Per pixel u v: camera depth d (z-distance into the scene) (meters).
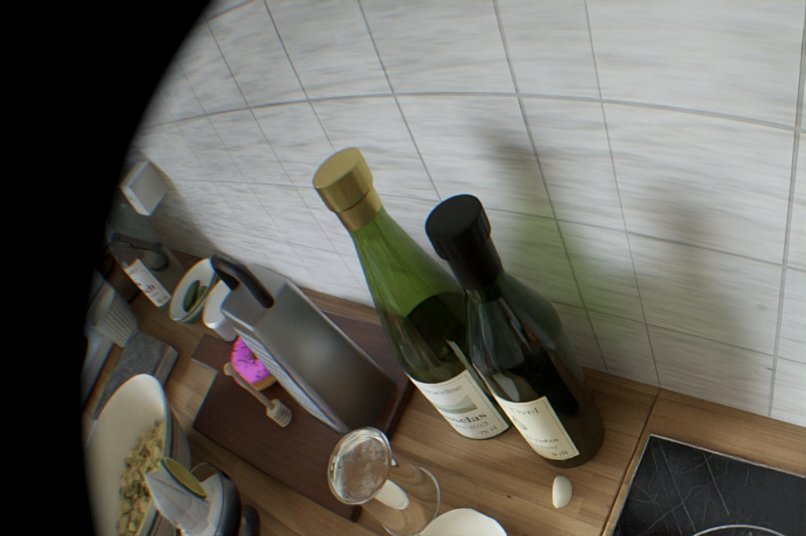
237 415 0.488
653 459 0.495
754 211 0.310
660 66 0.241
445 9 0.224
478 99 0.280
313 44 0.248
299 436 0.480
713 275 0.370
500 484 0.486
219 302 0.556
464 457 0.497
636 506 0.475
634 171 0.307
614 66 0.245
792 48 0.216
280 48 0.251
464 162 0.330
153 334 0.566
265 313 0.334
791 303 0.372
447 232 0.264
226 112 0.315
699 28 0.218
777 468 0.492
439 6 0.223
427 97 0.283
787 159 0.272
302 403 0.454
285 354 0.364
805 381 0.450
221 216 0.488
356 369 0.450
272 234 0.491
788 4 0.198
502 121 0.292
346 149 0.267
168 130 0.347
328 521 0.460
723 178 0.295
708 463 0.494
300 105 0.301
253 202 0.440
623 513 0.472
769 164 0.278
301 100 0.297
